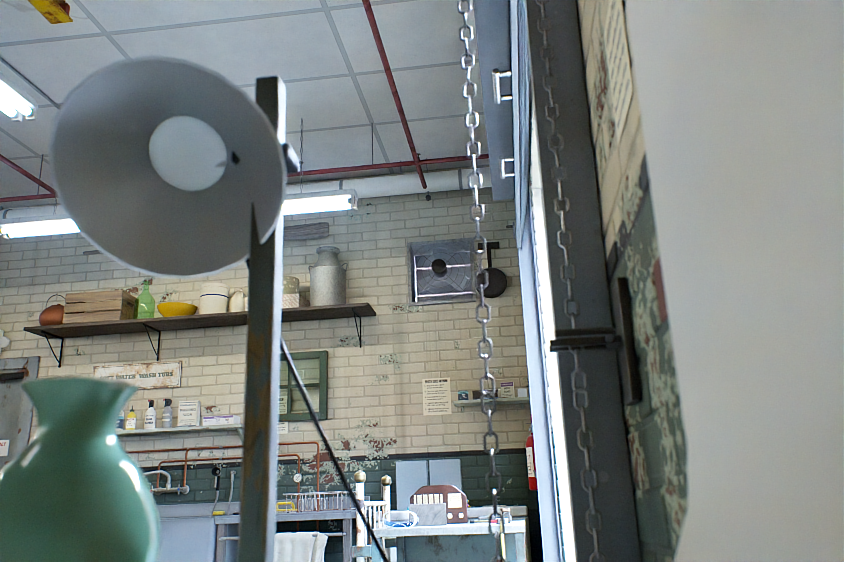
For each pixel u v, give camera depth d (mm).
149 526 485
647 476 917
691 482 521
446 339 5274
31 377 5603
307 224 5620
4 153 5207
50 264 5891
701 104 437
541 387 3648
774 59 321
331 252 5367
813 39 281
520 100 2418
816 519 296
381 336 5344
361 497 2953
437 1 3793
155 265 709
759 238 354
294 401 5293
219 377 5422
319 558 4293
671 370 724
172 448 5315
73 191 676
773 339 346
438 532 2878
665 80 524
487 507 4322
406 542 3446
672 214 531
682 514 725
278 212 692
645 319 836
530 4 1267
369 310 5240
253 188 716
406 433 5116
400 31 4018
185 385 5441
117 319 5368
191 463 5261
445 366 5215
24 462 468
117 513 464
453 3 3812
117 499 469
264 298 686
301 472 5135
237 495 5151
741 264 384
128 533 465
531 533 4819
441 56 4254
